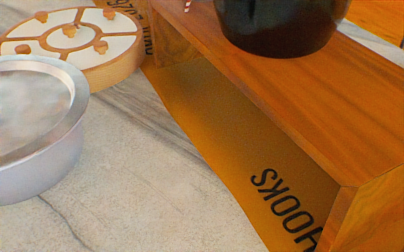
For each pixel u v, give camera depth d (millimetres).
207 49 529
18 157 429
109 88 718
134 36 766
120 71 714
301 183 546
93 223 492
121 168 565
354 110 426
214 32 563
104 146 600
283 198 525
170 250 464
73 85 536
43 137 453
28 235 477
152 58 799
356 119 414
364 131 400
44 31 784
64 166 520
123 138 614
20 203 514
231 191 532
